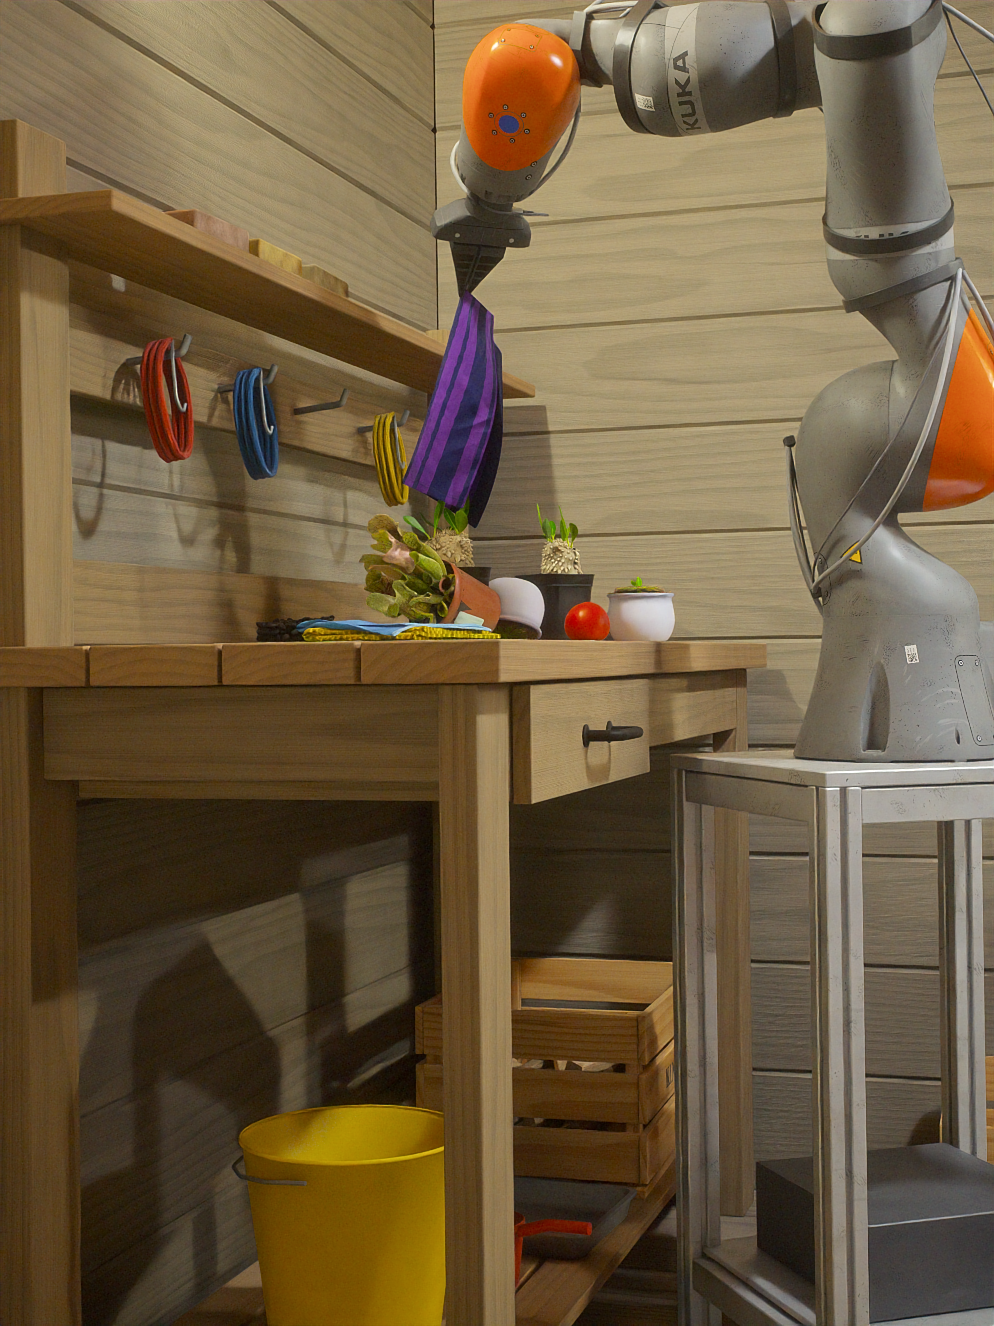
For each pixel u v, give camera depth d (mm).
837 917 1883
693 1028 2219
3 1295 1808
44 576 1828
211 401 2220
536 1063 2811
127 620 2023
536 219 3085
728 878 2842
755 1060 2987
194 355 2180
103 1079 2068
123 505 2123
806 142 2953
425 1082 2570
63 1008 1853
